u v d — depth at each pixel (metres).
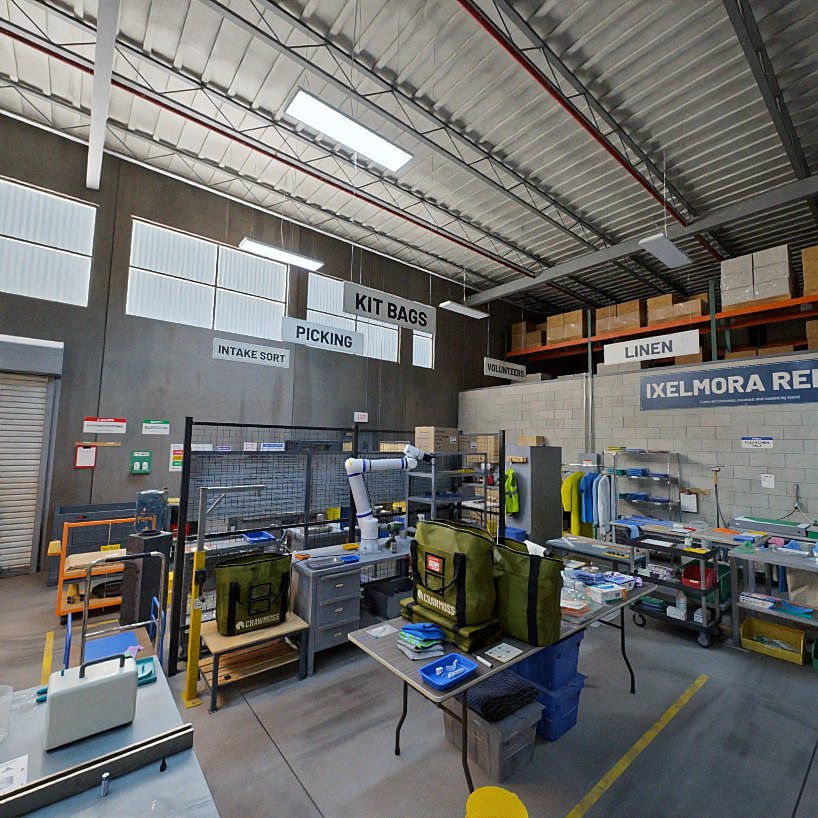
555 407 8.702
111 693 1.369
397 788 2.193
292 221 7.386
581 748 2.512
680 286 11.024
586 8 4.082
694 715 2.846
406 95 5.191
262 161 6.479
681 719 2.801
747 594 3.909
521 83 4.984
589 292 11.685
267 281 7.897
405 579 4.434
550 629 2.252
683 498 6.747
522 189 7.048
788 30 4.254
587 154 6.170
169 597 4.559
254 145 5.378
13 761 1.232
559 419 8.611
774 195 6.181
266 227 7.826
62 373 5.820
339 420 8.602
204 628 3.123
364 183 6.976
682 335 4.932
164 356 6.633
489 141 5.948
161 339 6.619
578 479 6.045
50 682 1.342
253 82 5.050
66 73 4.980
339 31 4.399
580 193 7.124
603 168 6.473
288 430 7.886
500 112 5.425
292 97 3.331
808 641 3.990
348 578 3.485
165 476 6.551
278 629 3.133
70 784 1.119
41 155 5.803
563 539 5.616
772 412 5.999
